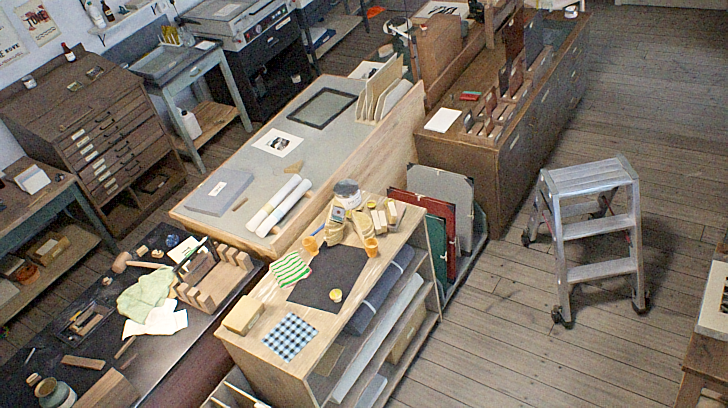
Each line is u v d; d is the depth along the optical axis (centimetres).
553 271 345.1
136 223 457.0
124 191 444.7
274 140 346.4
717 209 354.8
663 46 498.3
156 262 286.3
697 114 423.8
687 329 300.4
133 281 279.4
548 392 290.2
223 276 267.6
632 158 403.2
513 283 344.3
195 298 252.7
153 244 297.1
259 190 312.9
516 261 356.3
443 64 373.0
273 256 276.5
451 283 339.0
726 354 218.7
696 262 329.5
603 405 279.9
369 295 268.6
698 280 320.6
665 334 300.7
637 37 517.3
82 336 258.3
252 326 243.5
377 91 327.5
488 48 404.4
